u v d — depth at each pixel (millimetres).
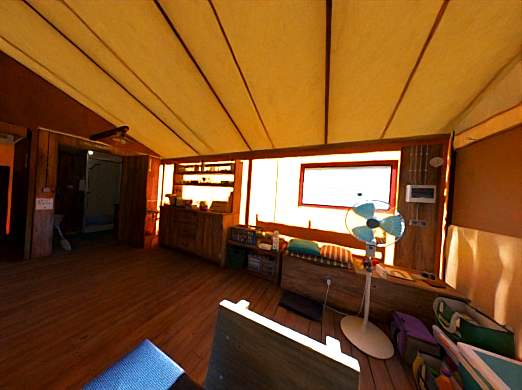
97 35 1458
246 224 2548
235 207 2537
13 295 1475
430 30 987
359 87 1387
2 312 1278
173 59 1515
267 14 1082
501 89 1144
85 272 1939
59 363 940
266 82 1520
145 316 1326
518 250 985
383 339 1215
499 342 846
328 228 2099
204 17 1169
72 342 1070
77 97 2369
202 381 894
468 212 1322
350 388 294
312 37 1150
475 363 753
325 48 1196
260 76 1480
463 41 1003
